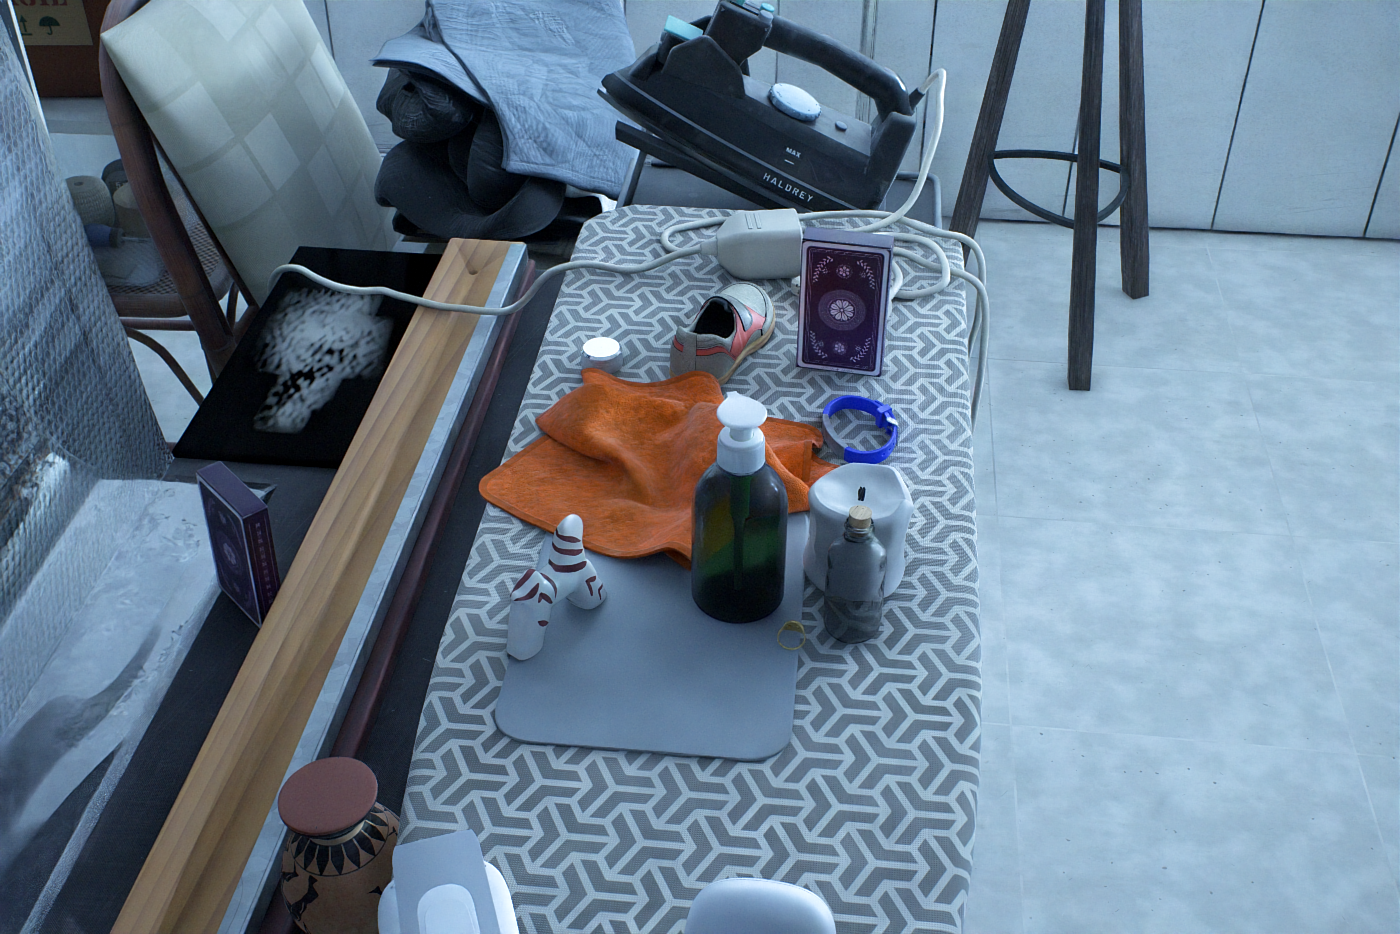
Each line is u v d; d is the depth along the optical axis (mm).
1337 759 2124
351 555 1284
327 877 945
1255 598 2375
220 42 1816
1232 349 2910
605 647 1062
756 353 1350
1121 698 2210
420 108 1781
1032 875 1970
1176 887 1957
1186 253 3187
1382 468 2628
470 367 1496
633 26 3110
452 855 843
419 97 1807
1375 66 3007
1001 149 3186
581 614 1088
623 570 1124
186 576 1324
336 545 1294
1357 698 2213
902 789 969
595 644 1064
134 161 1779
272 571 1242
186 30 1776
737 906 737
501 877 886
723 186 1596
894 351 1353
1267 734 2158
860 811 955
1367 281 3101
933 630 1080
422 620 1283
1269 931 1908
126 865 1090
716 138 1573
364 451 1394
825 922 738
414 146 1834
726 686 1034
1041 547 2466
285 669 1181
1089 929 1908
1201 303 3036
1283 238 3235
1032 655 2276
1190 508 2543
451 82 1759
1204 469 2625
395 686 1224
